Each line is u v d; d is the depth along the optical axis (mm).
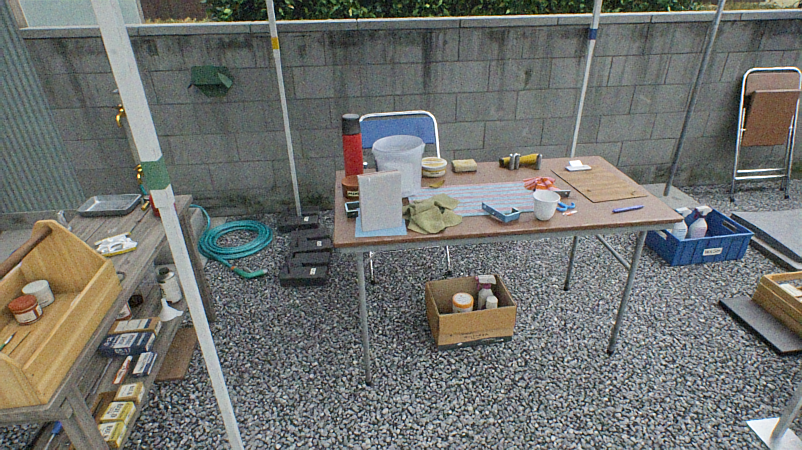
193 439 1629
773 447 1567
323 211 3154
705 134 3241
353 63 2722
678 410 1715
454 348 1991
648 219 1560
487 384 1826
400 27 2651
